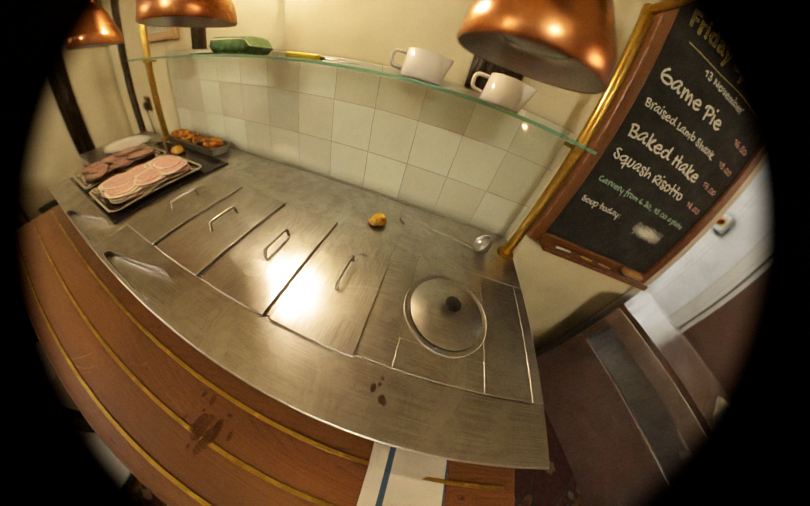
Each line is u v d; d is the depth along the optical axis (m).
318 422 0.286
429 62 0.374
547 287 0.853
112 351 0.227
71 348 0.184
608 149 0.472
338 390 0.282
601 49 0.105
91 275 0.300
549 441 0.826
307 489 0.203
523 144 0.552
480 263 0.600
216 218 0.446
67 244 0.311
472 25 0.145
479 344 0.393
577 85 0.192
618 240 0.612
